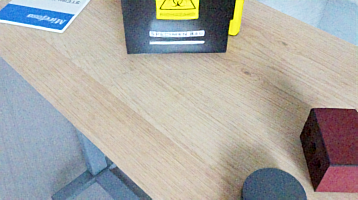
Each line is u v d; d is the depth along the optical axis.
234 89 0.487
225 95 0.479
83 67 0.516
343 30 1.293
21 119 1.568
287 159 0.408
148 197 1.310
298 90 0.486
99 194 1.318
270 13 0.619
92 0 0.644
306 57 0.536
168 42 0.521
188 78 0.502
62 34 0.572
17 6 0.617
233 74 0.508
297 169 0.398
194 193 0.377
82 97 0.474
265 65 0.522
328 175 0.355
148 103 0.467
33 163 1.410
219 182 0.386
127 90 0.484
